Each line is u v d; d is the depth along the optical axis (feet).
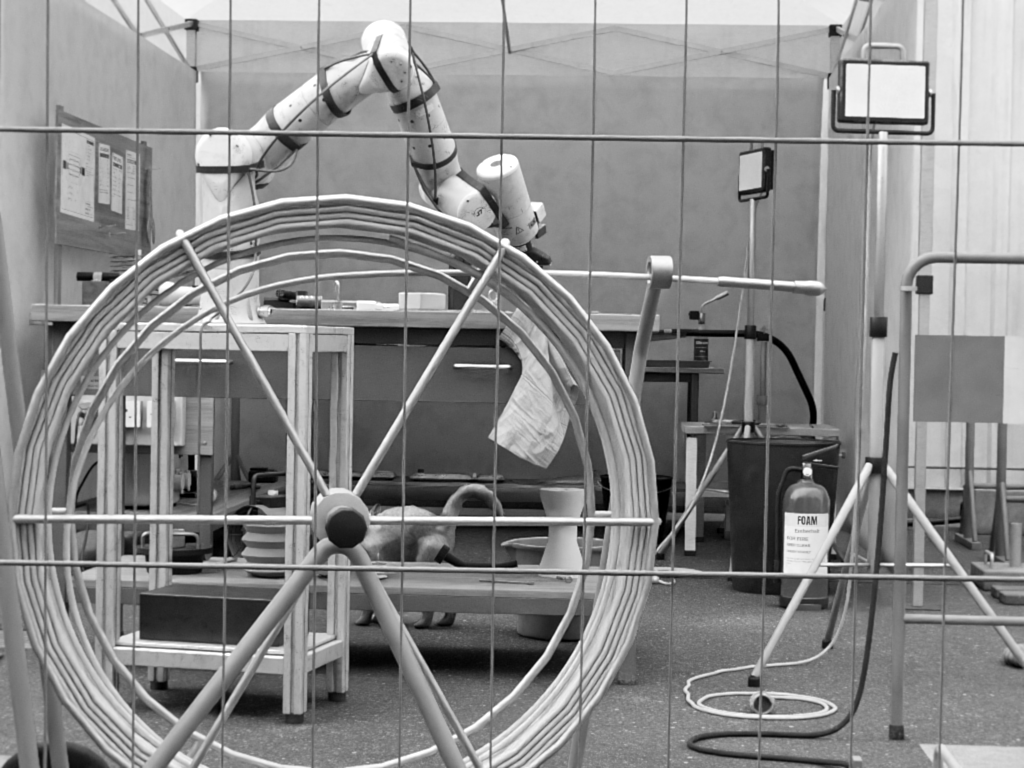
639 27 30.682
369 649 17.248
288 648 13.834
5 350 9.555
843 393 27.141
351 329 14.702
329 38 30.960
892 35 22.839
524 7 30.279
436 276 9.390
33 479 8.839
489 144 30.632
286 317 15.651
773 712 14.608
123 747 8.953
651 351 30.555
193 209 30.696
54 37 23.279
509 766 9.226
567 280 30.606
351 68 14.030
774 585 21.546
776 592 21.547
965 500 27.540
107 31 25.619
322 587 15.829
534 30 30.777
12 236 21.864
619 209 30.534
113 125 25.999
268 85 30.812
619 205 30.533
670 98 30.454
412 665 8.775
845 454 25.626
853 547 16.767
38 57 22.680
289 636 13.831
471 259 9.184
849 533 26.402
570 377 15.468
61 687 8.844
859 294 25.536
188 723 8.569
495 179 14.835
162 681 15.039
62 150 22.671
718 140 3.741
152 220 26.632
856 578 3.778
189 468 30.027
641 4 30.082
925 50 20.550
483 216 14.888
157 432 15.016
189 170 30.472
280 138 14.387
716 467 24.359
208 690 8.612
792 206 30.374
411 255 30.739
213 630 14.180
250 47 31.037
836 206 28.674
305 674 13.902
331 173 30.783
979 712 14.760
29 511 8.840
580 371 9.285
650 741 13.451
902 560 13.635
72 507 9.116
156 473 15.021
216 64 30.912
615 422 9.240
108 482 14.134
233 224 9.014
